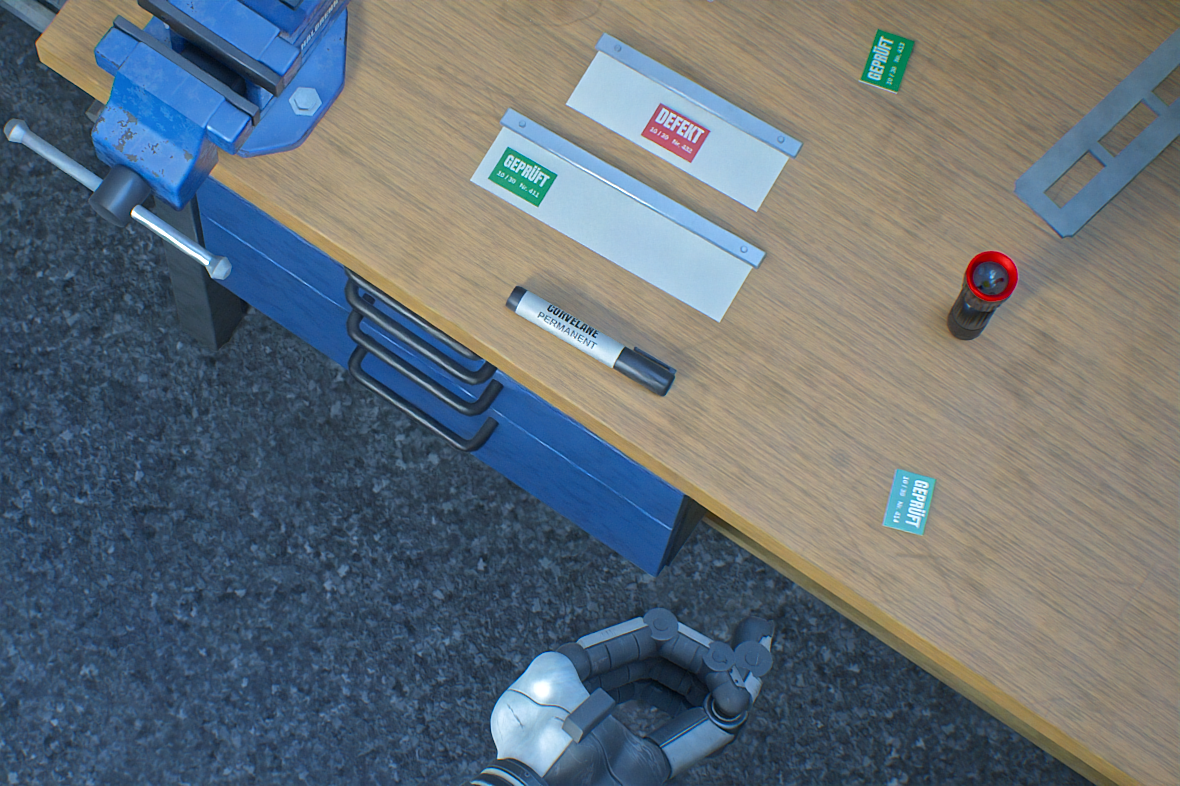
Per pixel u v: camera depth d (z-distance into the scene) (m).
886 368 2.614
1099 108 2.665
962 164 2.658
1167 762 2.536
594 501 3.069
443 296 2.626
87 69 2.672
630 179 2.646
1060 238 2.643
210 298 3.327
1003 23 2.690
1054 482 2.592
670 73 2.669
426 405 3.152
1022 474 2.593
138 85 2.526
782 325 2.622
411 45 2.680
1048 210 2.643
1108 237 2.644
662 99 2.669
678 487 2.621
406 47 2.679
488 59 2.677
